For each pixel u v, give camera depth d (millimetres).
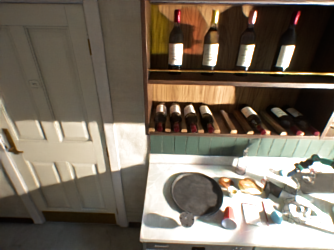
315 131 956
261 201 1179
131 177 1597
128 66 1134
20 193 1721
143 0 723
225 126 1088
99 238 1830
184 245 995
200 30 1014
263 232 1006
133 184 1639
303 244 954
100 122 1341
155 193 1222
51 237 1832
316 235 995
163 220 1058
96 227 1926
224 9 963
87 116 1320
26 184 1688
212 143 1377
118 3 975
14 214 1911
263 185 1294
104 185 1662
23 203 1818
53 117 1336
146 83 887
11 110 1322
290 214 1067
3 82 1220
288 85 872
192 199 1180
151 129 1022
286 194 1229
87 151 1477
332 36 945
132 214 1849
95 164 1562
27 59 1137
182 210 1115
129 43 1069
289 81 890
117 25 1026
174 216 1080
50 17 1021
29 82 1206
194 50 1066
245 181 1260
